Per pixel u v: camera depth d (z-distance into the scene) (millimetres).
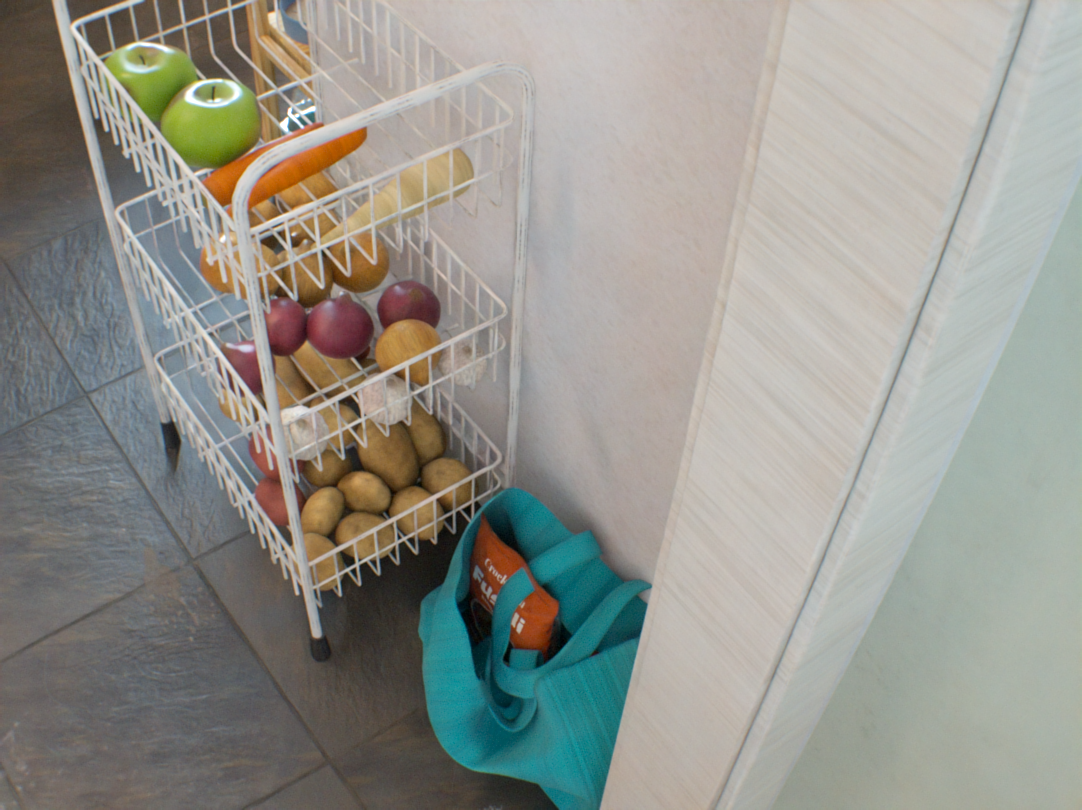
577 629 1410
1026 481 691
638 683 987
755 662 811
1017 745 804
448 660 1353
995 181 477
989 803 860
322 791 1427
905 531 724
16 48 2290
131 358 1819
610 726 1313
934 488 755
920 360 562
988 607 768
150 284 1385
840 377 606
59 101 2188
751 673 822
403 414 1324
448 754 1465
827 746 1021
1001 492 713
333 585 1484
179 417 1604
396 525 1457
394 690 1513
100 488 1675
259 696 1499
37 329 1847
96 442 1722
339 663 1532
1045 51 428
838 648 818
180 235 1981
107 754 1438
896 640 870
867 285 559
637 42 972
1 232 1974
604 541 1452
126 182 2056
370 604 1586
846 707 968
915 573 817
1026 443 678
